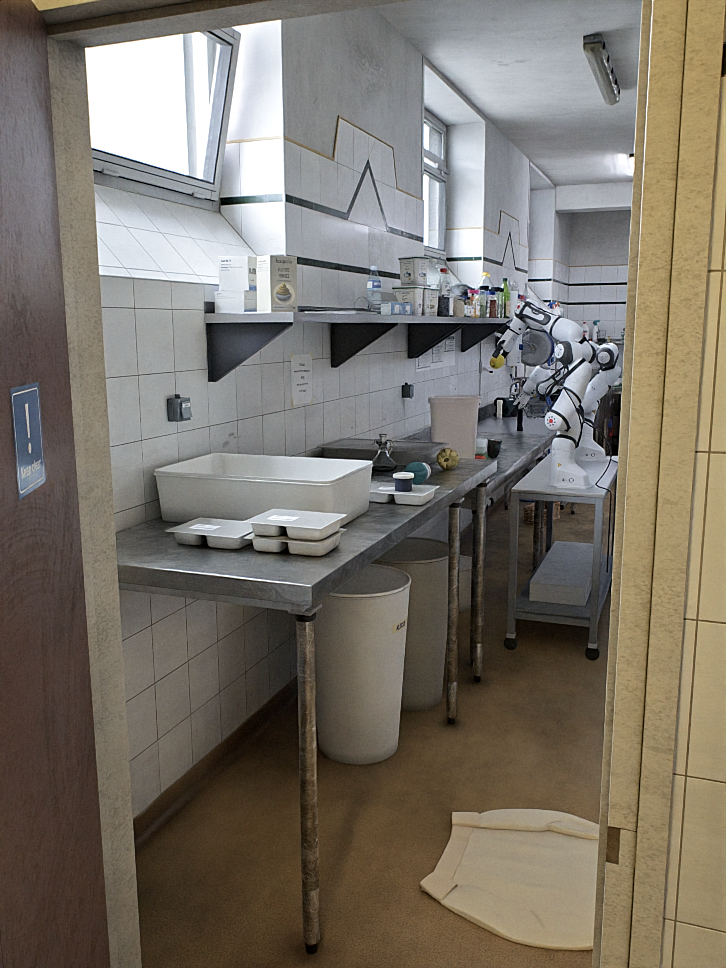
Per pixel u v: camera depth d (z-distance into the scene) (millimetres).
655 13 906
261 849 2712
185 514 2616
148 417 2663
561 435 4249
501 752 3320
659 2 903
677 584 996
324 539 2305
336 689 3174
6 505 949
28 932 988
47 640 1111
